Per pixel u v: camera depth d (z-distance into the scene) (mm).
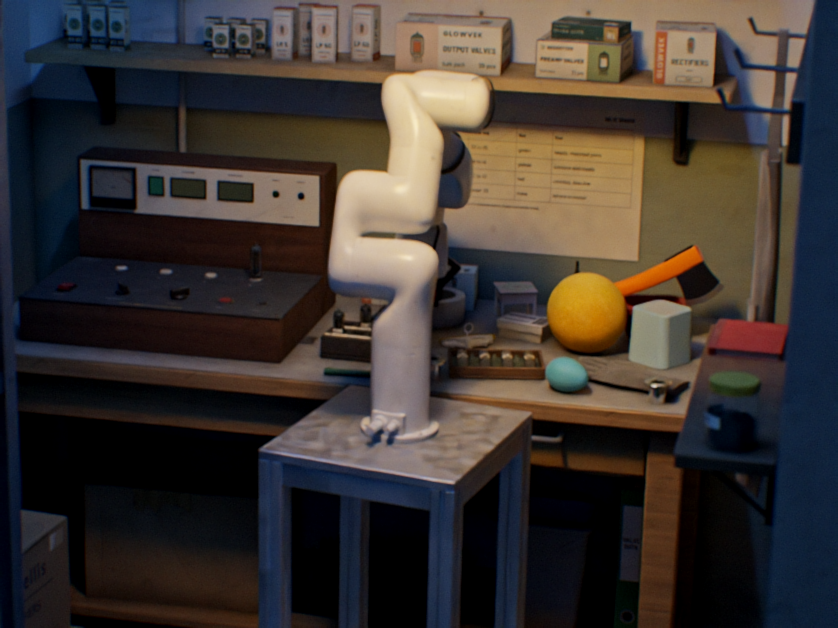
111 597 4076
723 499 4161
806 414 2209
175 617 4004
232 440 4359
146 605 4053
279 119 4140
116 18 4007
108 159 4005
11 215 4187
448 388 3604
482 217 4102
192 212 3995
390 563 4082
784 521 2248
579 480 4216
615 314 3754
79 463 4362
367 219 3263
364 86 4083
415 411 3292
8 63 4110
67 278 3914
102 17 4024
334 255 3244
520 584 3504
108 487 4010
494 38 3830
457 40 3844
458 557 3187
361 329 3784
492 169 4071
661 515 3590
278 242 3977
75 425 4339
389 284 3228
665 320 3708
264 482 3257
